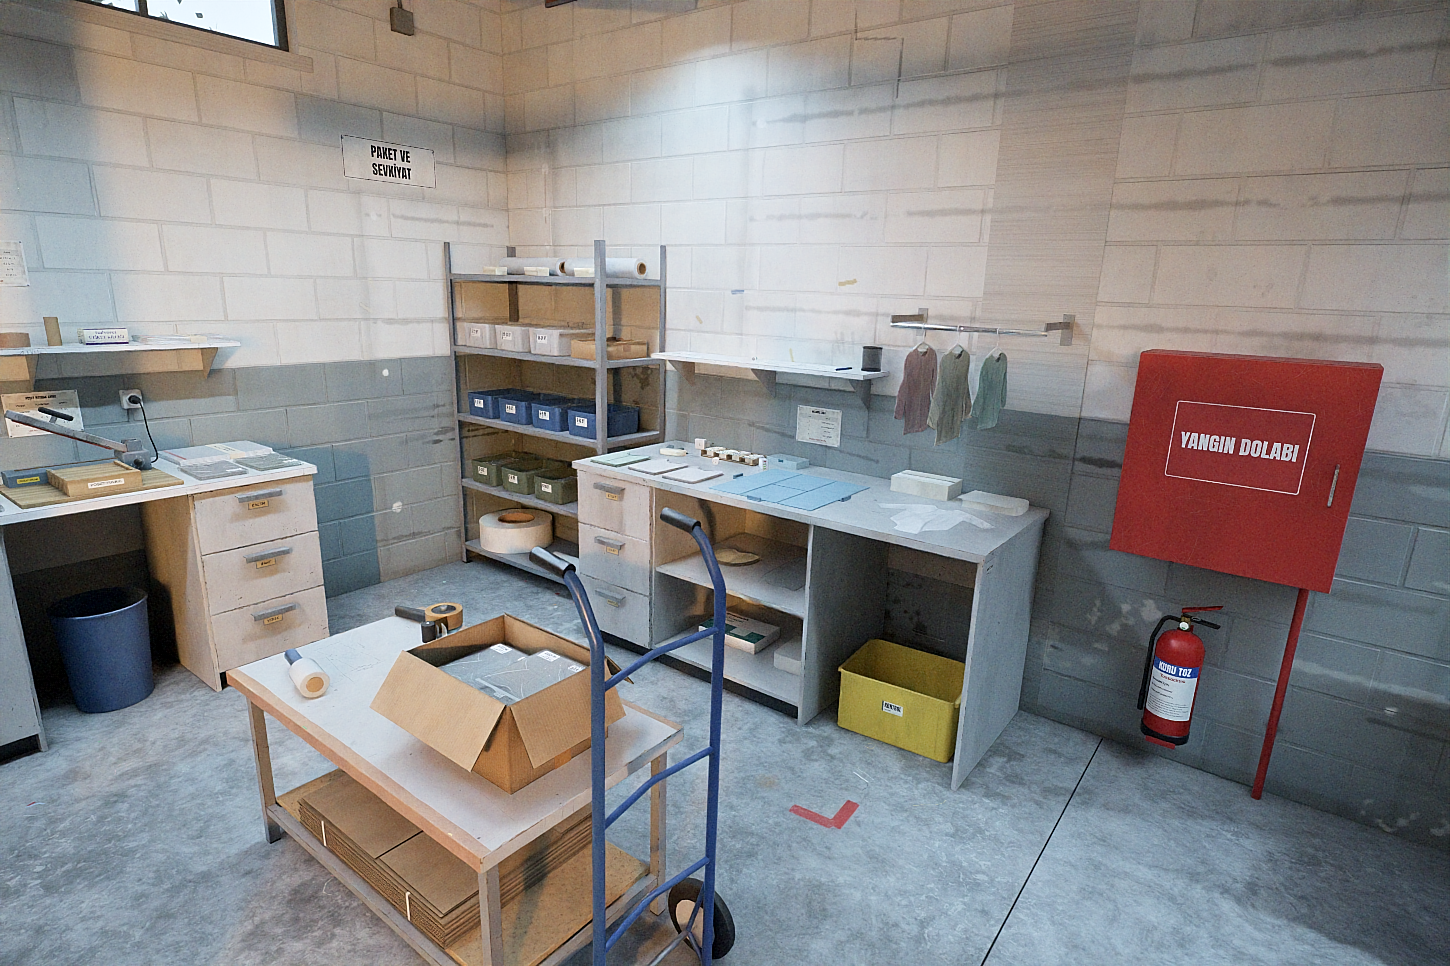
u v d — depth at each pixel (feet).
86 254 9.806
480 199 14.092
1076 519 9.427
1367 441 7.629
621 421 12.679
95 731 9.170
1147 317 8.575
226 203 10.926
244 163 11.018
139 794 8.098
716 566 5.289
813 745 9.356
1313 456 7.335
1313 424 7.289
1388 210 7.225
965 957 6.433
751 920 6.741
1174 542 8.185
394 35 12.360
